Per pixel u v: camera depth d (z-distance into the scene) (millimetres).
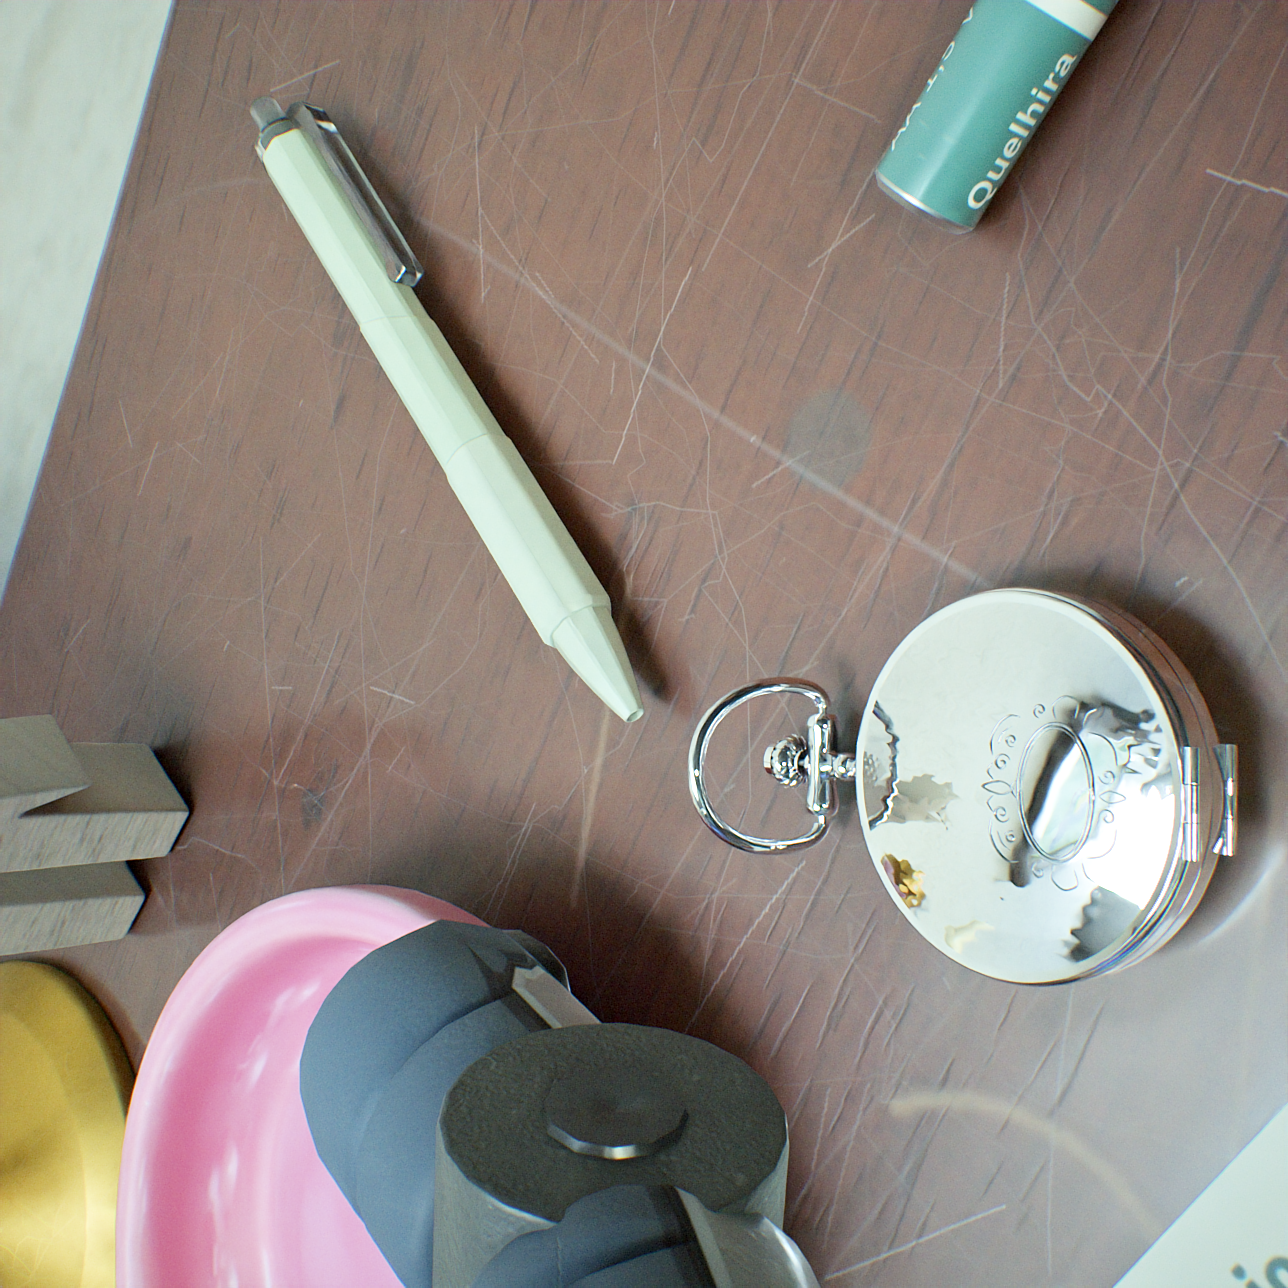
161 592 334
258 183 313
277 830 307
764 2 235
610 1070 89
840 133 226
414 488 283
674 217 245
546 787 261
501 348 269
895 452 219
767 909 232
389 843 286
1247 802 188
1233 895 189
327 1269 280
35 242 357
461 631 275
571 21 260
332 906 247
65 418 358
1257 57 189
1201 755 176
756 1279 76
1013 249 208
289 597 306
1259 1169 185
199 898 323
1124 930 182
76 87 347
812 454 228
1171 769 177
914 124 201
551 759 261
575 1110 86
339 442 297
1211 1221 188
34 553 366
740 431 236
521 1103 87
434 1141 90
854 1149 222
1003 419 209
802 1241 227
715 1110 87
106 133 356
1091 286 201
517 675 266
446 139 279
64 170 354
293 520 305
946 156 198
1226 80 191
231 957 264
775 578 232
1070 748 184
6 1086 342
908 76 219
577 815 257
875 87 222
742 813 235
